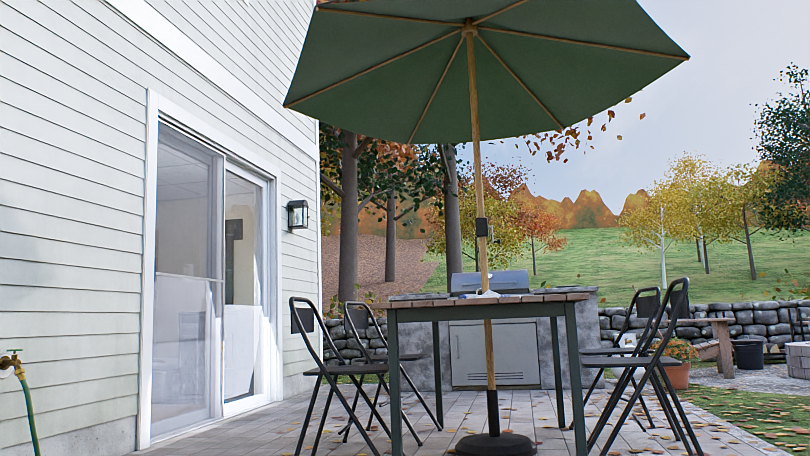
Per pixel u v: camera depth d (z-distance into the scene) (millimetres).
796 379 5124
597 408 4004
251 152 4880
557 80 3418
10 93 2562
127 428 3162
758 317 7144
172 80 3820
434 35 3180
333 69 3028
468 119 3870
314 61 2807
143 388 3287
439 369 3537
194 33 4138
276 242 5287
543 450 2820
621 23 2605
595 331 5119
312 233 6259
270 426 3820
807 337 6984
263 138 5181
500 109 3776
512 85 3592
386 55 3162
